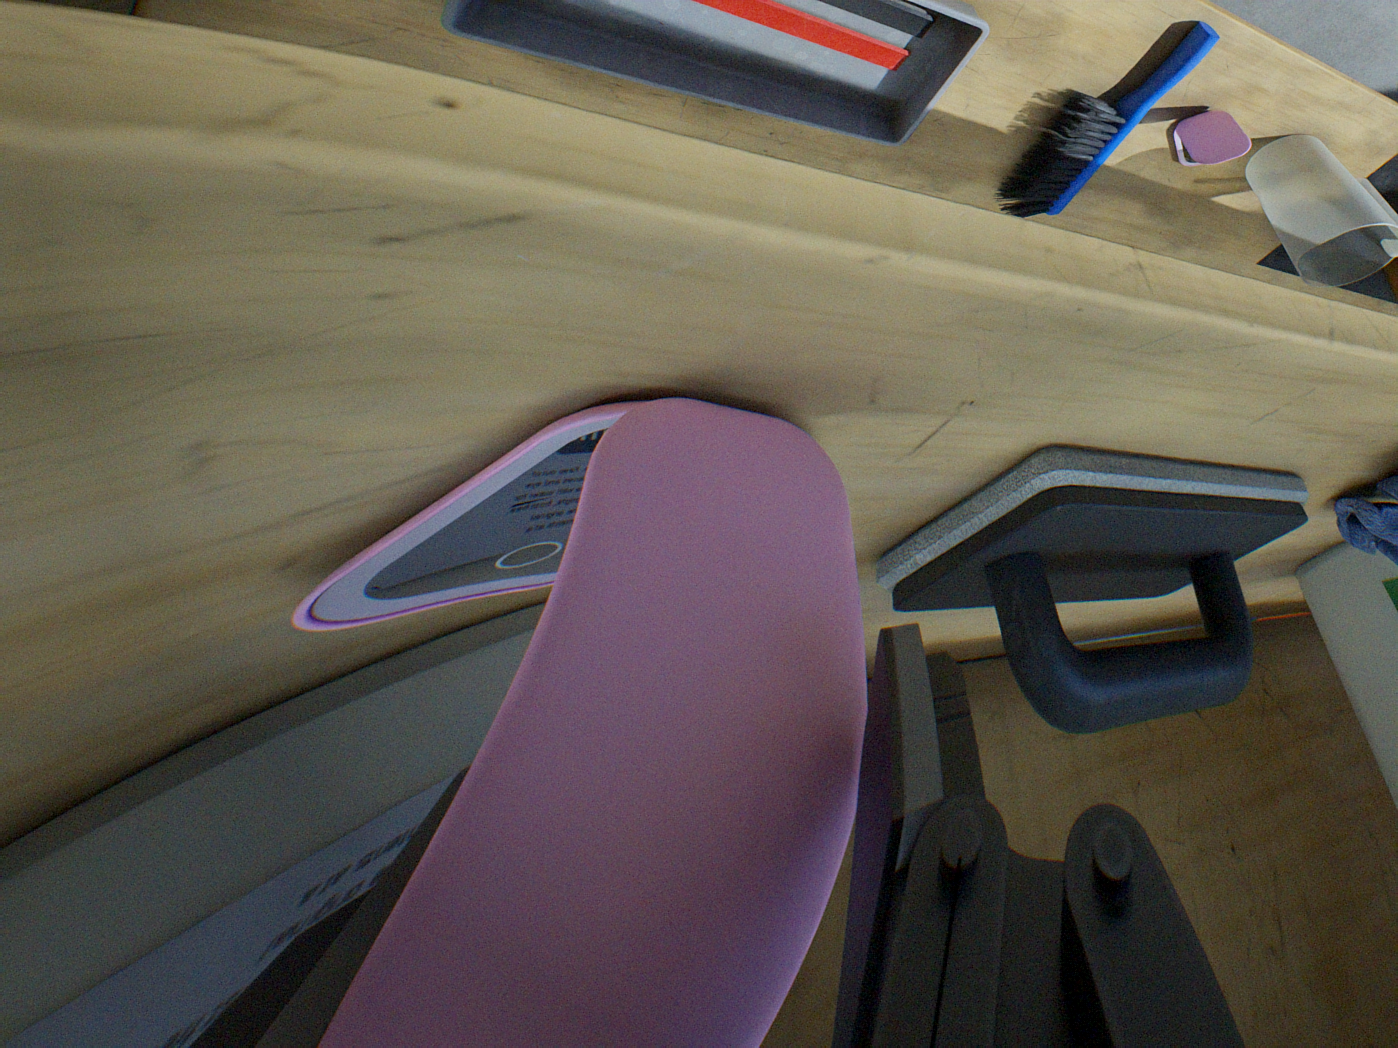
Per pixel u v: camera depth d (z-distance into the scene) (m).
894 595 0.254
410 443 0.153
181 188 0.105
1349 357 0.248
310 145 0.106
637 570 0.129
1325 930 0.448
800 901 0.125
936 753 0.113
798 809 0.127
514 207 0.119
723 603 0.135
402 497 0.164
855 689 0.143
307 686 0.200
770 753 0.128
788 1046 0.320
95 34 0.108
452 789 0.118
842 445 0.202
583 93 0.576
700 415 0.160
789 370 0.170
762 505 0.155
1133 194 0.842
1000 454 0.231
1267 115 0.803
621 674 0.120
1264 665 0.521
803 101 0.613
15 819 0.190
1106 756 0.419
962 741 0.120
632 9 0.535
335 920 0.115
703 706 0.124
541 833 0.110
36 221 0.105
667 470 0.145
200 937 0.186
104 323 0.117
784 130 0.650
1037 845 0.380
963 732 0.121
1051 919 0.103
